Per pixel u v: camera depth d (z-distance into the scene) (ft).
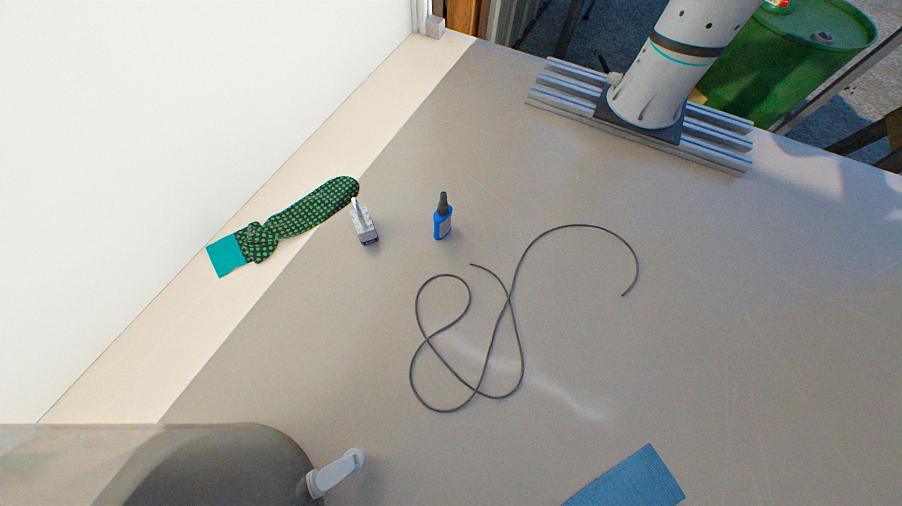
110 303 1.327
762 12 3.612
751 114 4.051
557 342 1.491
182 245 1.522
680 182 1.982
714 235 1.810
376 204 1.805
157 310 1.477
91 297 1.252
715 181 1.999
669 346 1.505
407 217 1.774
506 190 1.891
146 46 1.090
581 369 1.440
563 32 5.824
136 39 1.058
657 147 2.093
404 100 2.217
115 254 1.269
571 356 1.465
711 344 1.519
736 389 1.428
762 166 2.079
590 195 1.902
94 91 1.016
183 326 1.450
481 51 2.523
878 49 4.179
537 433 1.315
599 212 1.848
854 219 1.910
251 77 1.492
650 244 1.763
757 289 1.664
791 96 3.780
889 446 1.346
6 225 0.957
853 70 4.434
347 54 2.019
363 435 1.285
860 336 1.569
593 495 1.219
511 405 1.360
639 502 1.215
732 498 1.239
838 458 1.317
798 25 3.517
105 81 1.030
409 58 2.440
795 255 1.772
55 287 1.132
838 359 1.511
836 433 1.361
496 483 1.231
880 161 4.070
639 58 1.872
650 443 1.316
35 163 0.960
